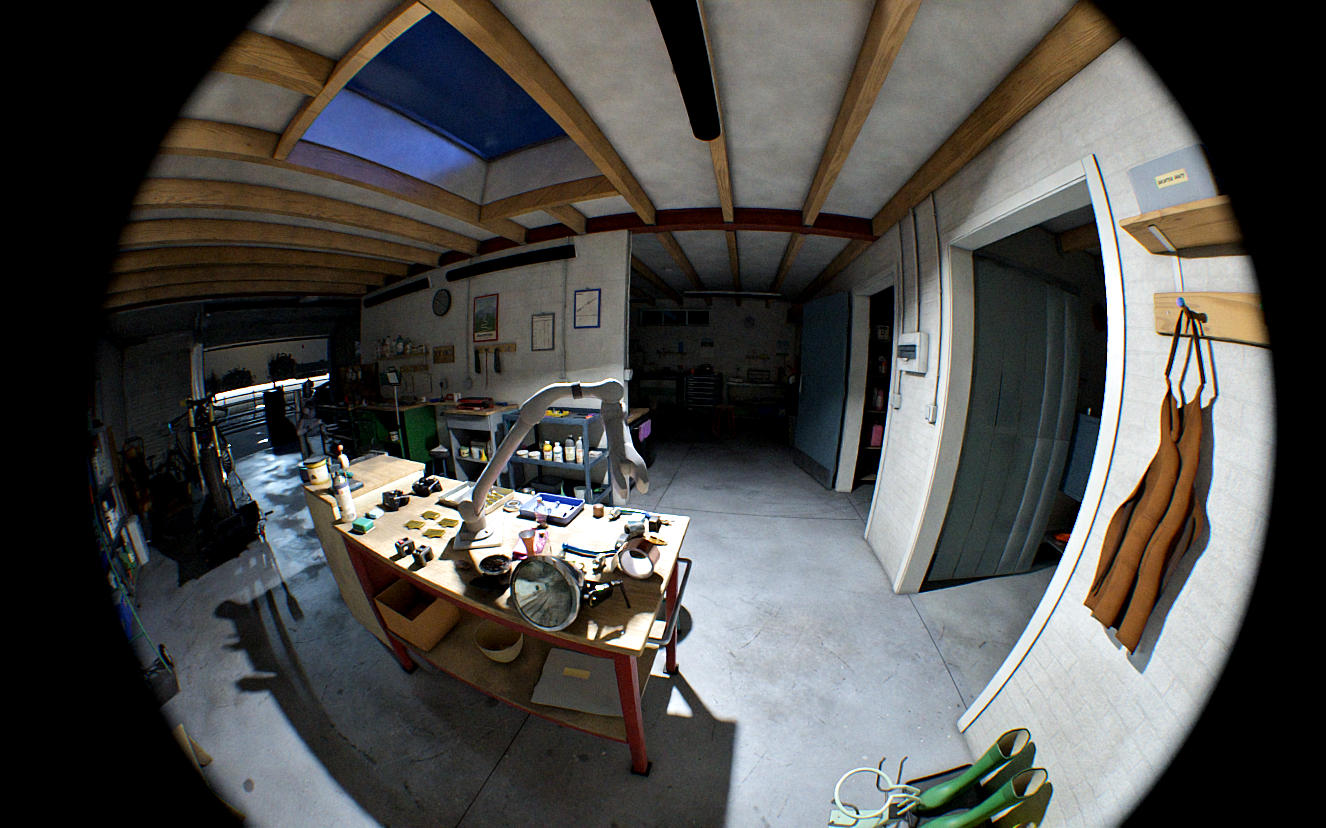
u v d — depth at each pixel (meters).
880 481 2.221
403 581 1.028
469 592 0.653
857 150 1.246
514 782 0.623
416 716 0.745
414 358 3.150
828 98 0.894
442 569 0.713
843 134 0.997
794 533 2.515
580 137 1.145
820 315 3.464
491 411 2.601
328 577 1.307
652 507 2.970
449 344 3.008
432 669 1.016
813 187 1.709
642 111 1.123
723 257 3.735
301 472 2.366
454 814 0.407
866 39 0.481
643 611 0.673
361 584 0.841
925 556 1.580
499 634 1.005
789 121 1.127
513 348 2.851
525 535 0.750
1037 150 0.431
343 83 0.294
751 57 0.729
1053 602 0.513
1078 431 1.230
